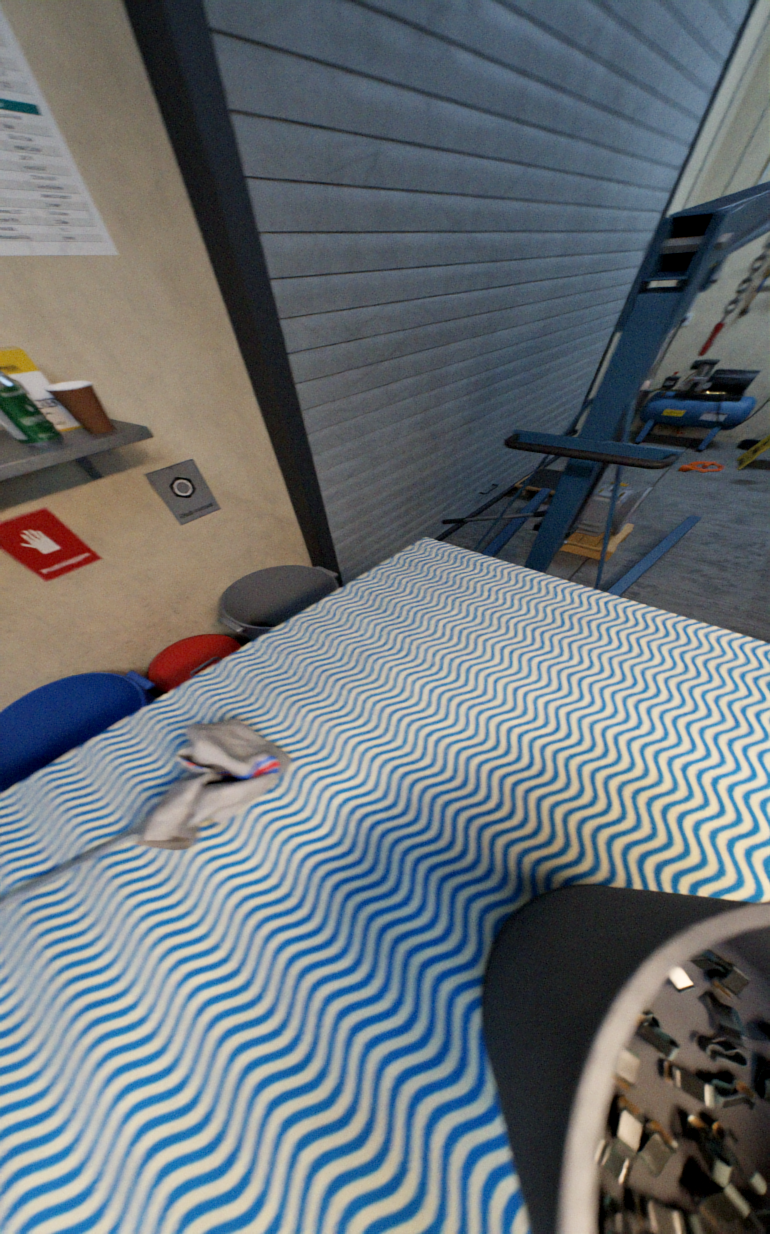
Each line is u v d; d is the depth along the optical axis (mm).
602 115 1243
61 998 324
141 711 539
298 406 1033
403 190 910
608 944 190
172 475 971
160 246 707
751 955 296
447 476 1931
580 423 3365
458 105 887
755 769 431
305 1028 303
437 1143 260
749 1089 258
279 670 580
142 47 559
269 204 730
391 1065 286
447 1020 302
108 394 779
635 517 2395
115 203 636
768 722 472
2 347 598
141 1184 255
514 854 383
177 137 627
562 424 2785
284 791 443
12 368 575
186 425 927
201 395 912
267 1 580
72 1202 251
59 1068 295
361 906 359
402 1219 240
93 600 1014
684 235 676
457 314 1291
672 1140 245
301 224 790
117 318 721
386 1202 245
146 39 549
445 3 748
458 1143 259
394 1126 266
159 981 328
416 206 953
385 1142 261
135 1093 284
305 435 1108
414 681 550
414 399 1387
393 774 451
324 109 707
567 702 510
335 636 628
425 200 961
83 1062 296
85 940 352
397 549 2000
